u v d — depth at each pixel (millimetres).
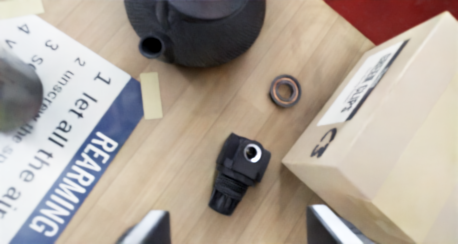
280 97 274
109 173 240
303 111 285
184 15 199
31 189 225
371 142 189
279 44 288
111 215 236
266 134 274
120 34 255
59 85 238
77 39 246
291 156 259
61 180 231
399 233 196
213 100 266
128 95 250
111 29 253
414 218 190
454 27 217
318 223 94
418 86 203
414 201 191
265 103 277
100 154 239
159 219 99
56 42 242
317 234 96
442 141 202
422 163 196
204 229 252
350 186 190
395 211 187
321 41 299
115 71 250
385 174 189
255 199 265
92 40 249
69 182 232
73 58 243
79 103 240
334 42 302
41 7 242
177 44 216
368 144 189
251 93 275
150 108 252
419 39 219
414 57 206
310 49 295
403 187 190
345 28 307
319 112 286
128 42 255
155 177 247
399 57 225
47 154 231
